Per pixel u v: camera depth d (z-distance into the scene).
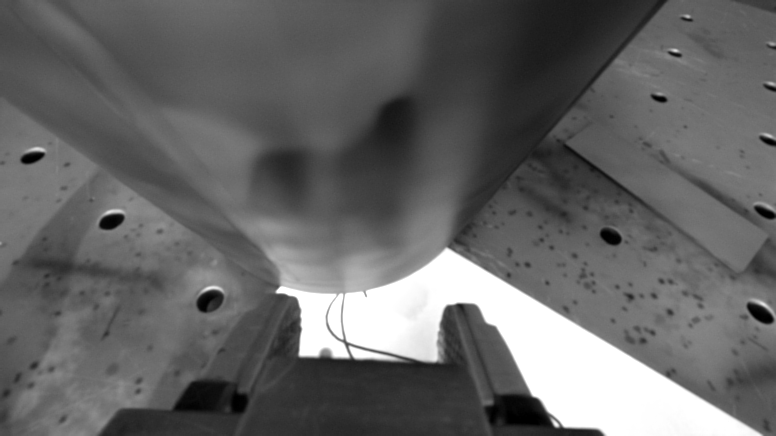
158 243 0.229
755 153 0.309
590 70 0.090
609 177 0.281
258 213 0.104
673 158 0.300
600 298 0.225
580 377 0.197
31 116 0.085
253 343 0.091
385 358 0.197
